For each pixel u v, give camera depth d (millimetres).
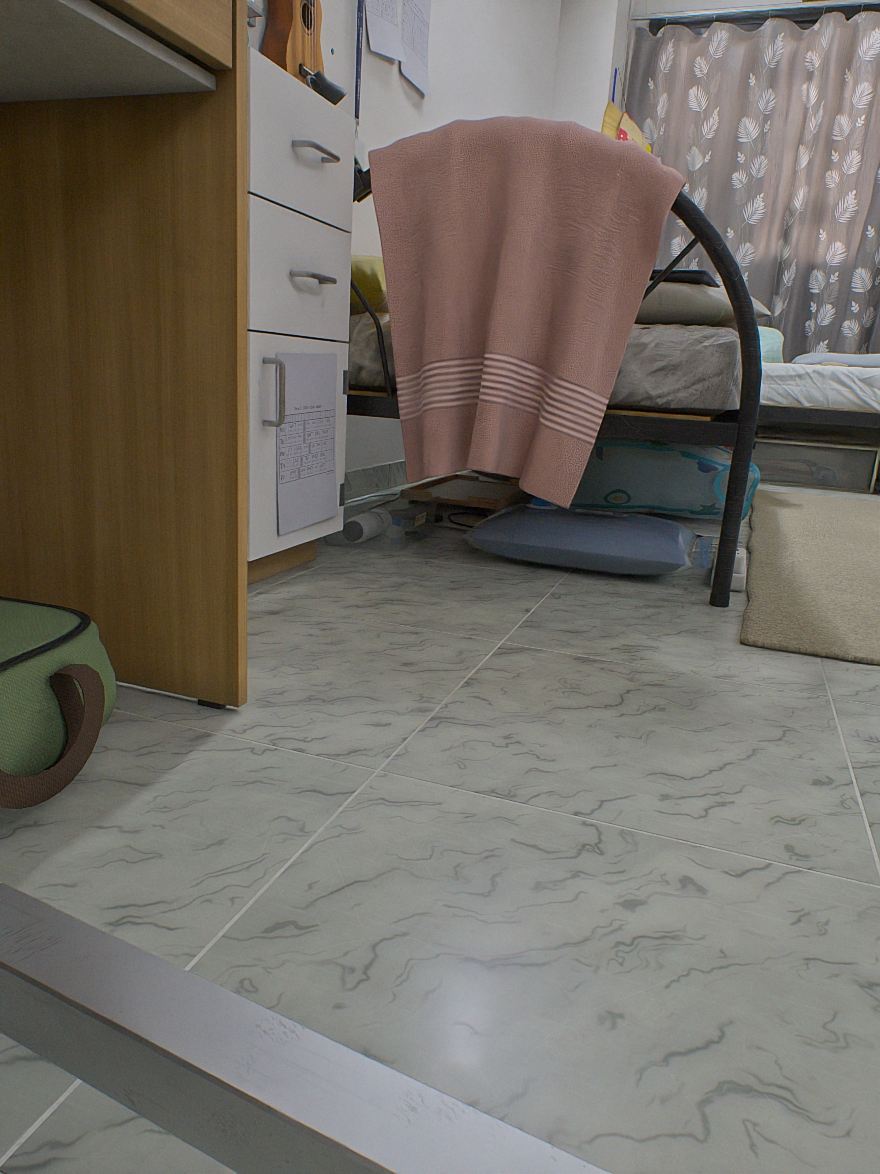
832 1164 414
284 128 1234
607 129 3753
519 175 1389
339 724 887
